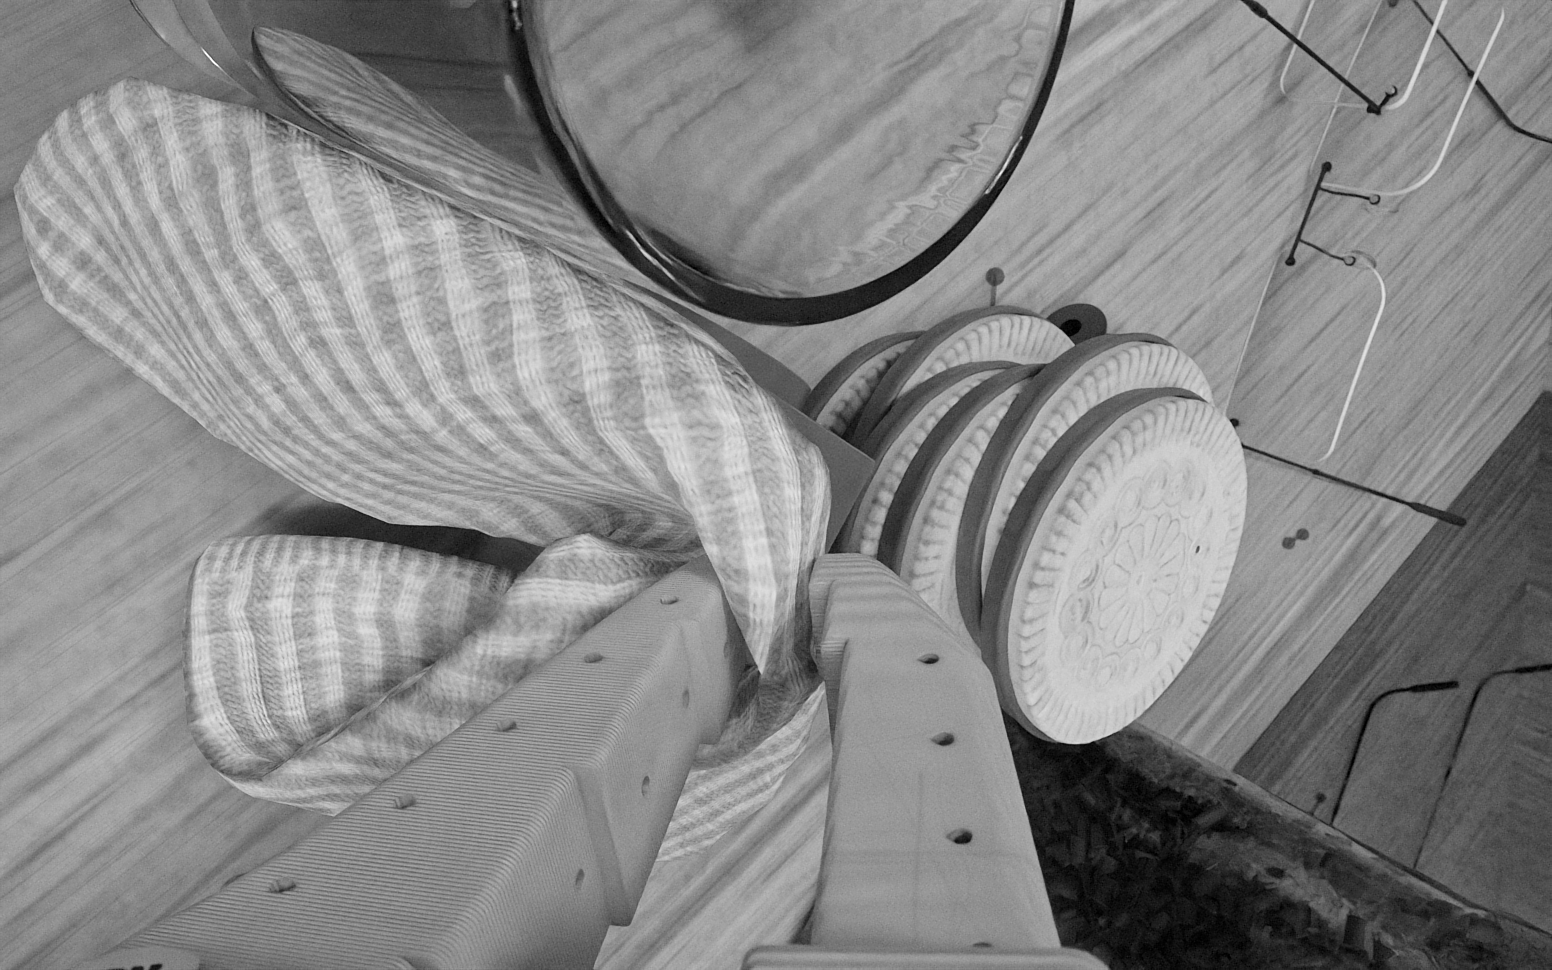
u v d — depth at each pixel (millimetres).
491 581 160
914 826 83
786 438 115
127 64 148
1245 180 315
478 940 79
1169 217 299
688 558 132
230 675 151
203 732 148
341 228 118
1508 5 381
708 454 110
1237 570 382
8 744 164
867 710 95
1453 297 423
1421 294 406
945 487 201
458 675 122
